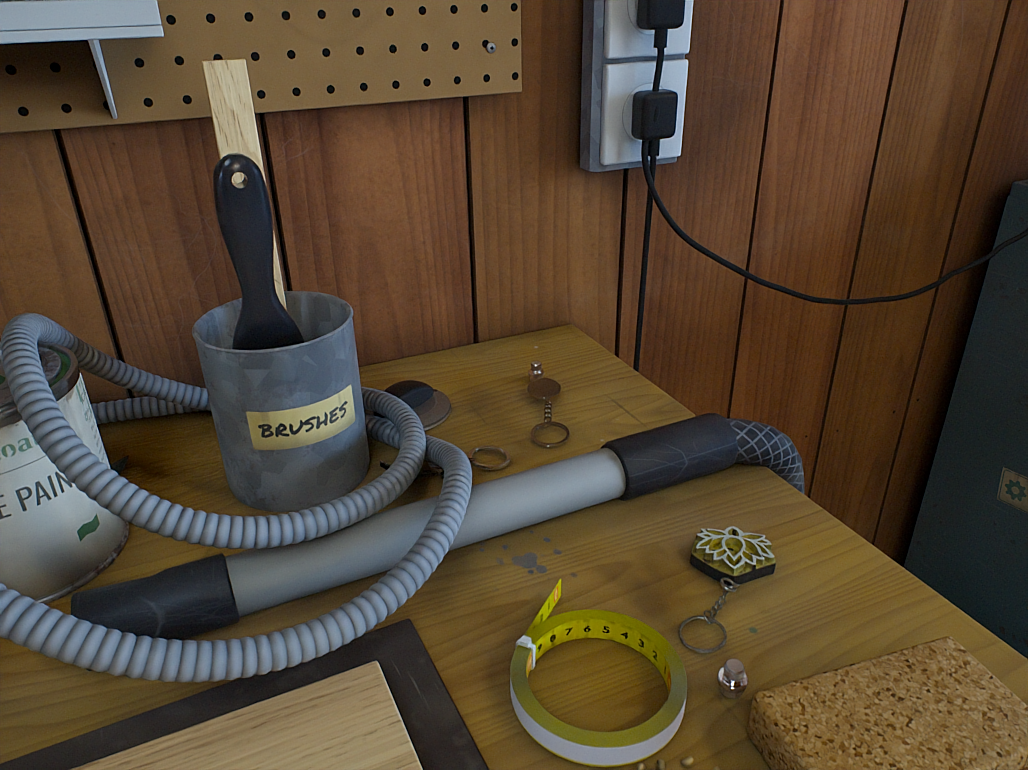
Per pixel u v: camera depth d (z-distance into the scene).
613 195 0.750
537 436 0.596
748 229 0.838
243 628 0.424
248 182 0.441
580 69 0.682
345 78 0.580
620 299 0.807
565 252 0.755
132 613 0.390
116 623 0.387
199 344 0.478
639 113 0.661
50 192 0.555
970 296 1.049
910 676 0.349
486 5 0.600
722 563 0.448
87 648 0.311
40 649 0.308
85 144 0.551
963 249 1.001
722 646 0.402
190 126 0.574
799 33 0.761
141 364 0.632
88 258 0.584
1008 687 0.379
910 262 0.970
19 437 0.405
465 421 0.619
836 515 1.137
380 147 0.639
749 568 0.444
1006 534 1.055
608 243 0.771
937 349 1.068
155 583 0.402
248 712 0.347
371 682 0.361
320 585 0.430
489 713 0.372
